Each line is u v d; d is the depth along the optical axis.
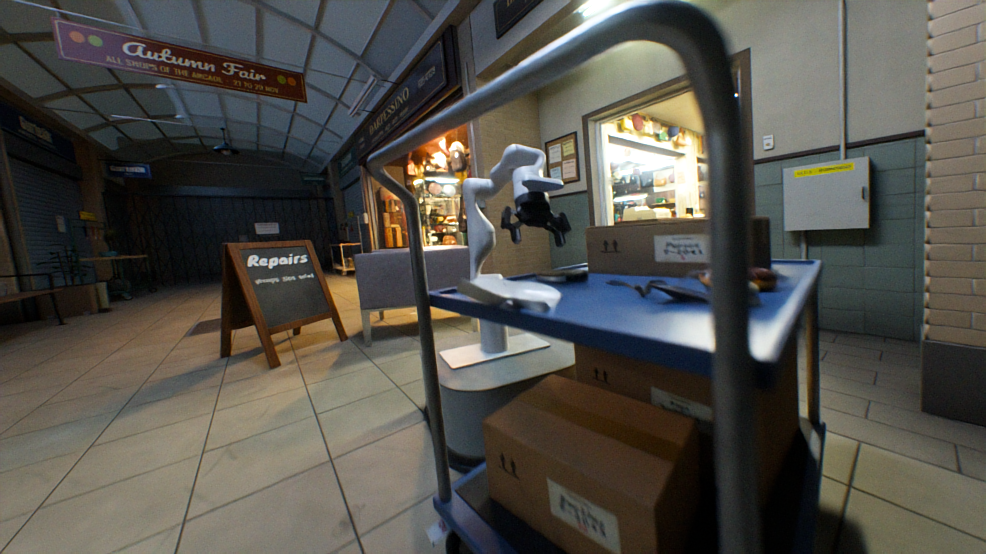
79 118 4.774
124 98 4.779
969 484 0.705
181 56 2.893
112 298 4.654
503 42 2.406
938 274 0.917
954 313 0.904
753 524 0.229
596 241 0.792
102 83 4.280
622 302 0.478
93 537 0.697
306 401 1.251
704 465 0.605
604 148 2.857
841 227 1.561
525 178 0.626
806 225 1.660
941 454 0.796
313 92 4.864
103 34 2.615
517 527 0.531
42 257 3.994
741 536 0.231
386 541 0.649
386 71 3.885
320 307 1.945
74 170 4.882
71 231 4.090
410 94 3.577
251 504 0.762
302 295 1.879
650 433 0.520
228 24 3.568
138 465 0.927
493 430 0.565
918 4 1.377
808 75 1.666
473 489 0.616
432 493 0.765
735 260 0.214
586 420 0.565
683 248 0.654
